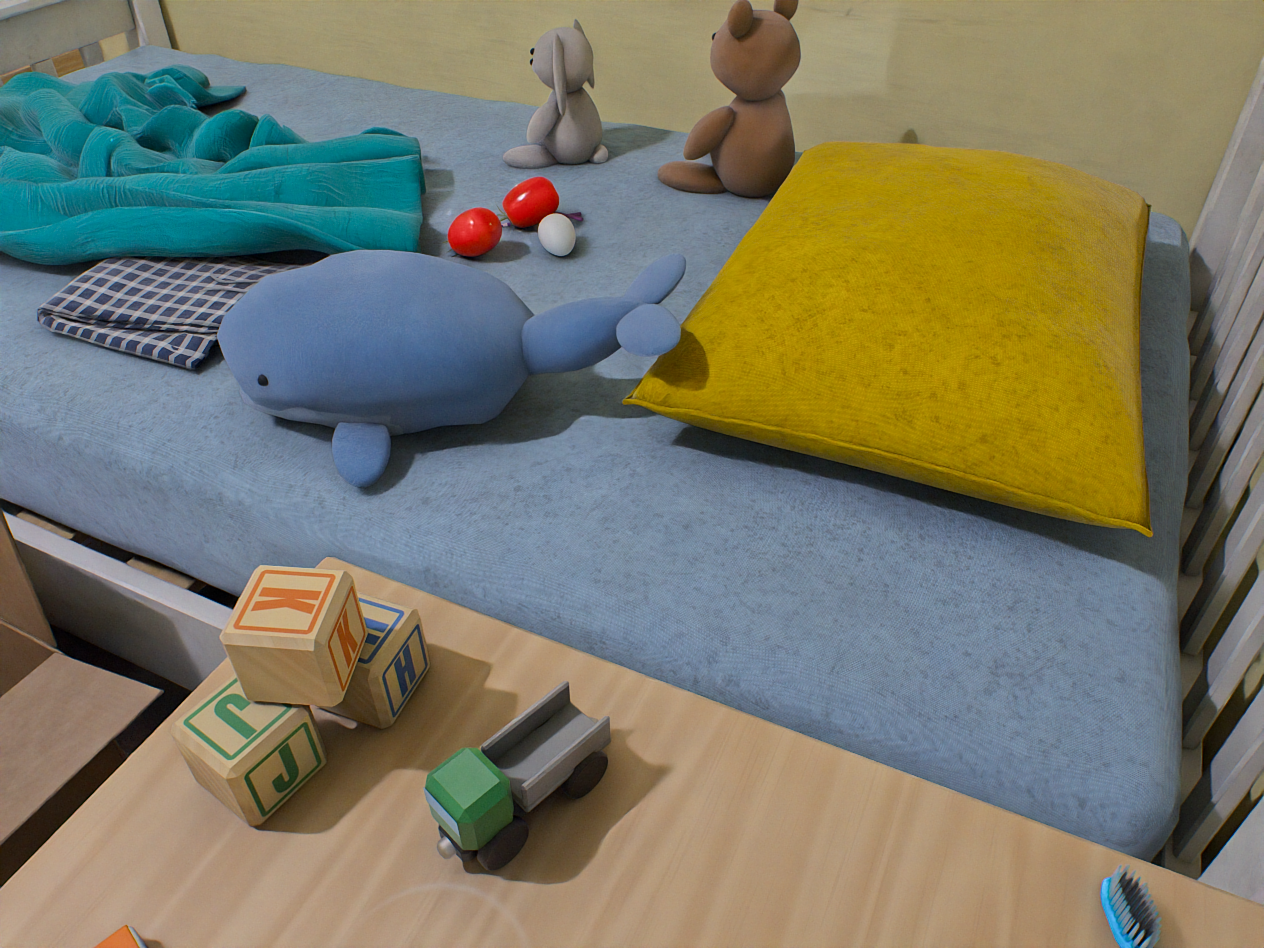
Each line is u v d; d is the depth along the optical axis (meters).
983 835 0.370
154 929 0.343
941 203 0.933
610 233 1.207
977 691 0.669
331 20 1.781
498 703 0.419
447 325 0.811
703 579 0.749
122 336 0.993
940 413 0.742
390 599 0.466
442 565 0.784
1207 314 1.214
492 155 1.404
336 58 1.828
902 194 0.956
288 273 0.871
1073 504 0.714
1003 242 0.869
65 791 0.954
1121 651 0.695
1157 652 0.700
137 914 0.347
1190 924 0.342
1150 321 1.049
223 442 0.890
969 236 0.877
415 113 1.535
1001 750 0.643
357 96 1.612
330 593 0.362
